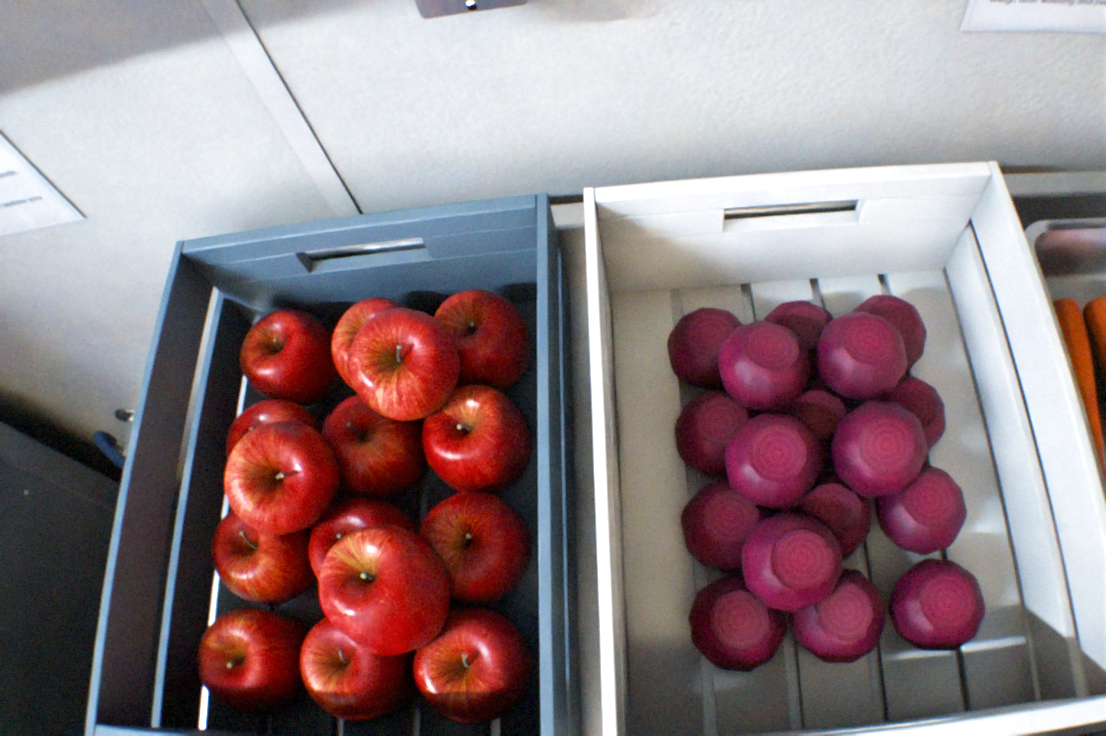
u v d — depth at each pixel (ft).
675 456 1.797
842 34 1.554
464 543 1.603
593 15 1.517
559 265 1.848
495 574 1.544
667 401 1.859
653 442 1.819
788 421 1.515
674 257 1.854
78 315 2.548
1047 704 1.176
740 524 1.543
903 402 1.605
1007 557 1.585
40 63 1.499
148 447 1.581
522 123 1.811
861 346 1.555
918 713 1.475
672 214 1.696
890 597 1.522
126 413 3.361
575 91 1.718
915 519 1.495
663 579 1.678
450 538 1.583
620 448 1.824
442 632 1.475
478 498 1.601
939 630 1.396
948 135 1.839
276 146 1.837
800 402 1.638
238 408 2.037
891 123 1.807
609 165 1.961
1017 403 1.549
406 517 1.690
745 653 1.437
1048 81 1.642
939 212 1.684
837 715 1.501
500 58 1.619
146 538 1.539
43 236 2.101
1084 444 1.275
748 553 1.444
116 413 3.367
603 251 1.827
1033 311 1.432
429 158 1.914
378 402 1.567
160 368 1.649
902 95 1.717
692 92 1.725
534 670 1.627
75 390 3.149
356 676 1.461
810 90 1.713
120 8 1.399
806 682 1.540
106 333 2.681
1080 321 1.705
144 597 1.505
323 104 1.717
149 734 1.265
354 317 1.831
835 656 1.436
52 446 3.824
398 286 1.942
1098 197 1.771
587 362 1.958
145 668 1.470
